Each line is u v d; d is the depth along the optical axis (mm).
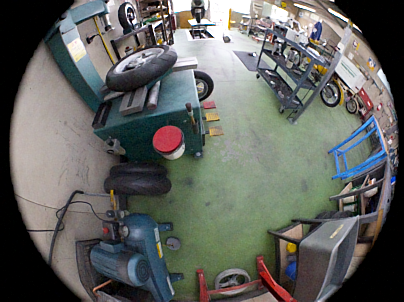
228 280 524
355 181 582
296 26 2573
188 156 1006
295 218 737
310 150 1003
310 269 185
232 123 1139
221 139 1067
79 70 283
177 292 474
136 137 613
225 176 930
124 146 672
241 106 1236
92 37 307
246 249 672
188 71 634
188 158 998
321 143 1036
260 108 1229
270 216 774
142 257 321
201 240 723
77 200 352
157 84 501
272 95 1338
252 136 1077
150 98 448
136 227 477
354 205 397
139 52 484
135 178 508
